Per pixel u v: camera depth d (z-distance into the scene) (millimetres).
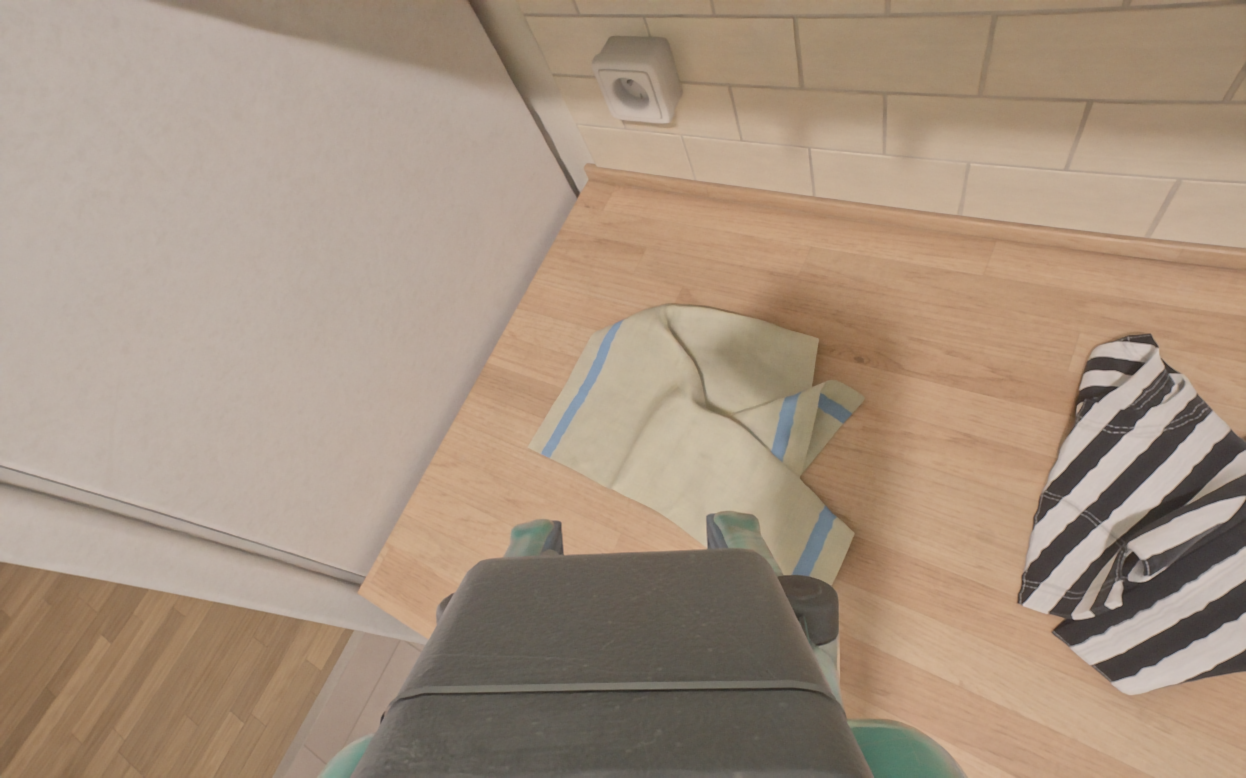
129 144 488
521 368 834
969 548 580
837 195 743
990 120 580
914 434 636
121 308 512
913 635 567
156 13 482
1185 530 494
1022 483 587
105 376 515
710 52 649
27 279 462
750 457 661
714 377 732
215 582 641
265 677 1857
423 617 735
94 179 477
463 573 741
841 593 599
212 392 587
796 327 726
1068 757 503
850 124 649
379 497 790
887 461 634
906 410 648
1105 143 554
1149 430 542
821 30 575
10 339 463
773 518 637
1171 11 457
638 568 64
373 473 772
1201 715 490
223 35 520
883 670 564
